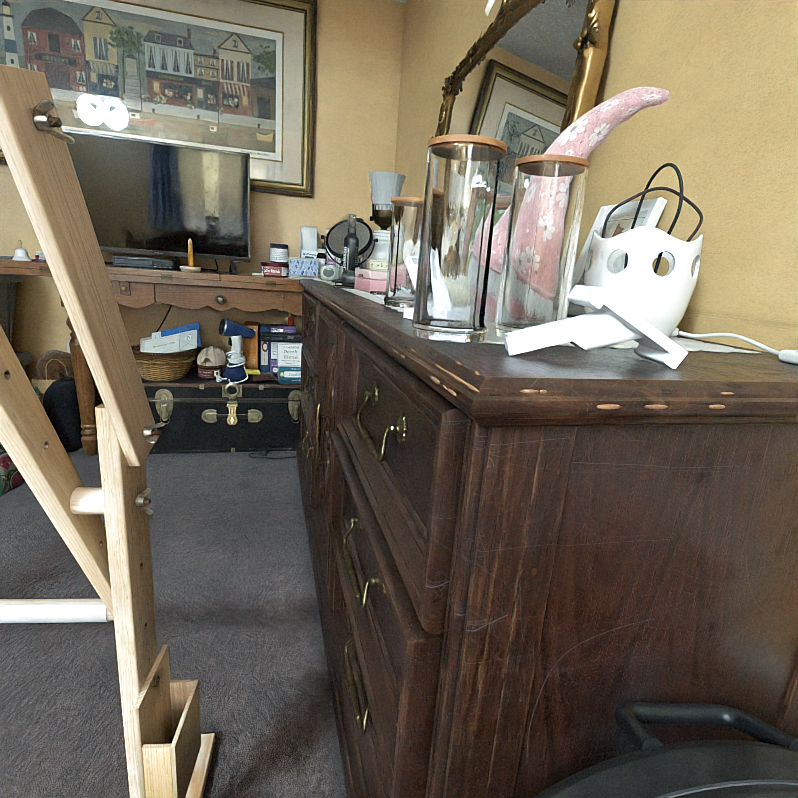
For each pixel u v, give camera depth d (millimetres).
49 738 882
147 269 1921
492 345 484
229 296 2043
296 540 1567
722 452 425
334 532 1009
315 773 856
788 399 391
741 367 461
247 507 1751
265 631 1174
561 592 422
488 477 369
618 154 903
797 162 598
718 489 436
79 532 524
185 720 591
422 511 556
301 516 1717
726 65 691
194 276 1968
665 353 420
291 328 2338
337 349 1044
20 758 844
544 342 421
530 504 384
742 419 395
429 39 1955
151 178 1984
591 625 442
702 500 435
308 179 2366
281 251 2228
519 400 328
